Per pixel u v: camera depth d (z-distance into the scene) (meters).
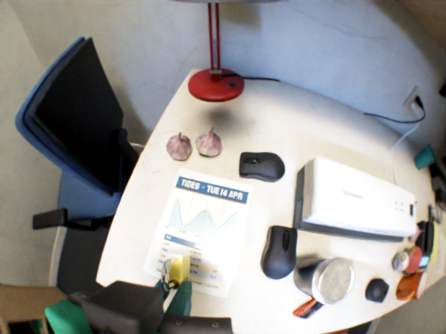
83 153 0.319
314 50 0.318
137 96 0.674
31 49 0.258
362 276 0.228
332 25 0.222
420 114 0.239
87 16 0.255
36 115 0.155
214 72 0.394
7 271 0.270
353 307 0.200
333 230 0.245
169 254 0.265
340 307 0.208
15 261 0.391
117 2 0.238
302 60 0.363
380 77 0.270
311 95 0.433
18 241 0.471
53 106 0.201
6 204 0.399
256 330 0.209
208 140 0.312
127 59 0.478
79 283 0.808
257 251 0.269
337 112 0.407
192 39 0.387
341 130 0.377
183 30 0.360
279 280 0.246
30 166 0.600
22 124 0.137
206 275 0.250
